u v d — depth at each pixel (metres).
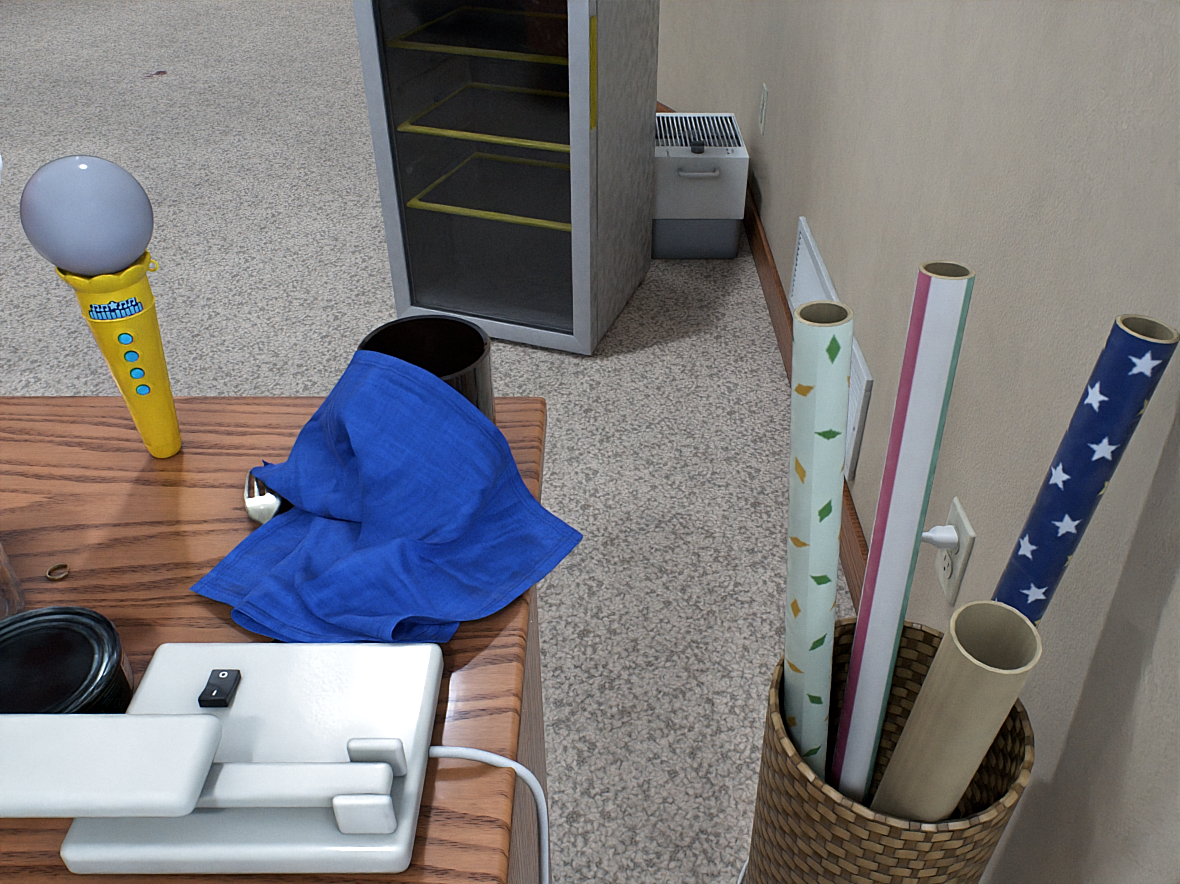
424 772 0.453
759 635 1.481
